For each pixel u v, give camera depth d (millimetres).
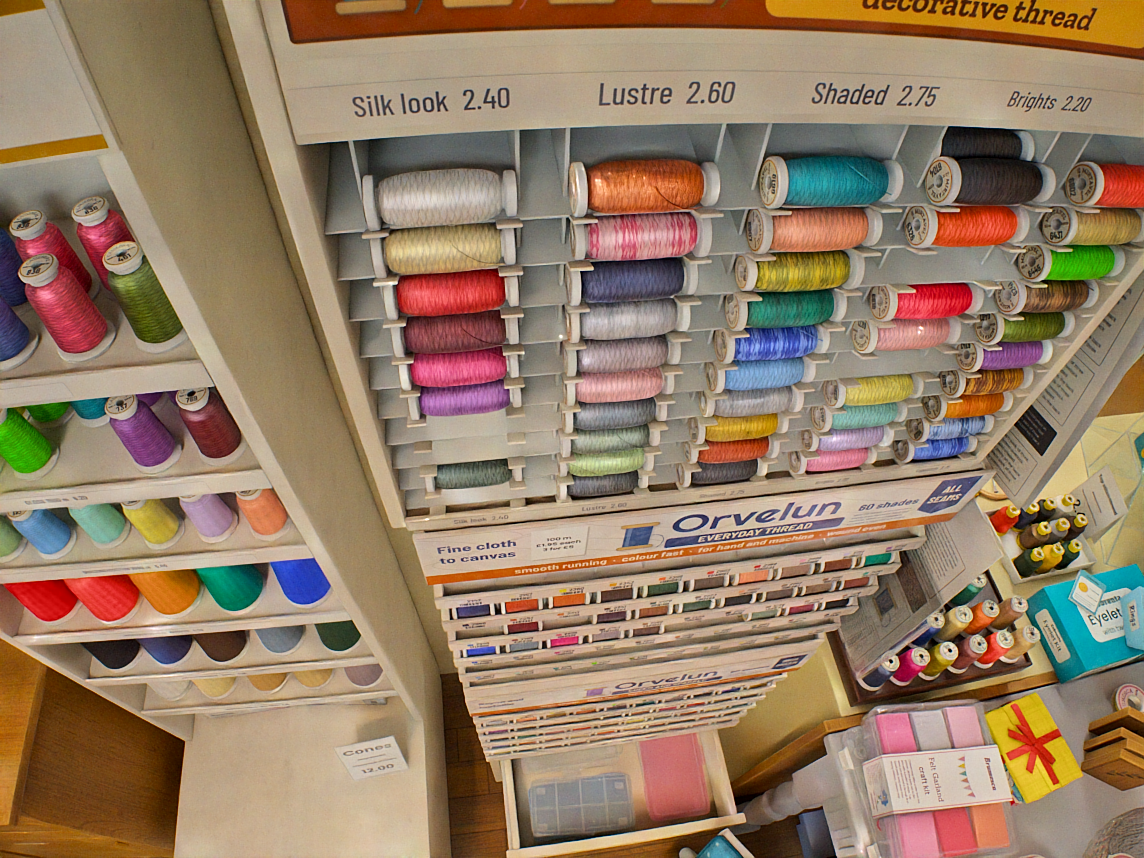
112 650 906
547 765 1320
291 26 216
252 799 1194
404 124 252
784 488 519
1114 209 341
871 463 535
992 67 259
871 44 247
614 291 335
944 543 625
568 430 423
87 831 950
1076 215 336
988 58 255
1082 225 339
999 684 1015
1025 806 905
